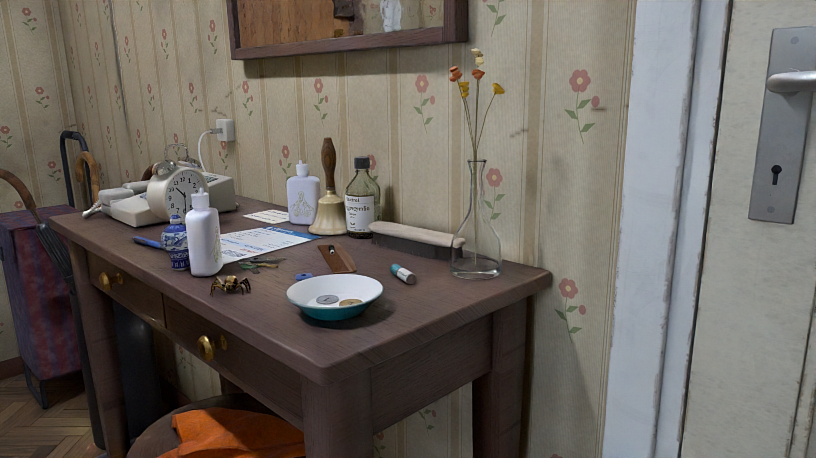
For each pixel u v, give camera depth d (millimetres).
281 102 1168
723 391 648
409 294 698
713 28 589
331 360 534
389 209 993
